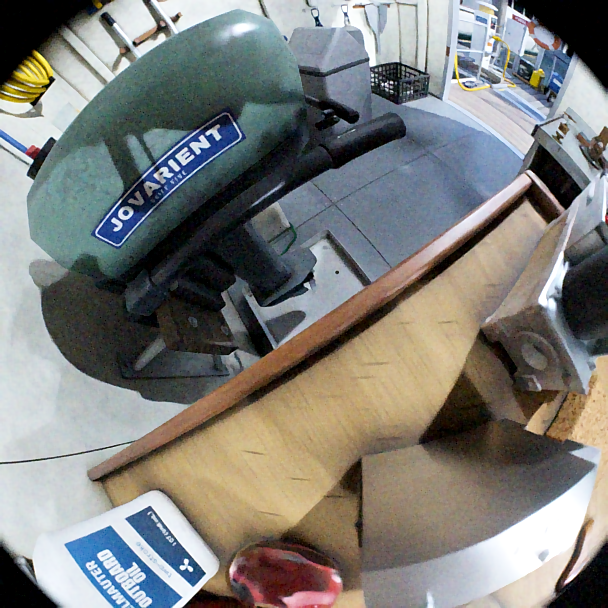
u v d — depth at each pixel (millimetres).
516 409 104
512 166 971
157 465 156
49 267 249
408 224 1086
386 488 79
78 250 156
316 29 505
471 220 120
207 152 161
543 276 74
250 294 1168
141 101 91
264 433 142
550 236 93
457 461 80
